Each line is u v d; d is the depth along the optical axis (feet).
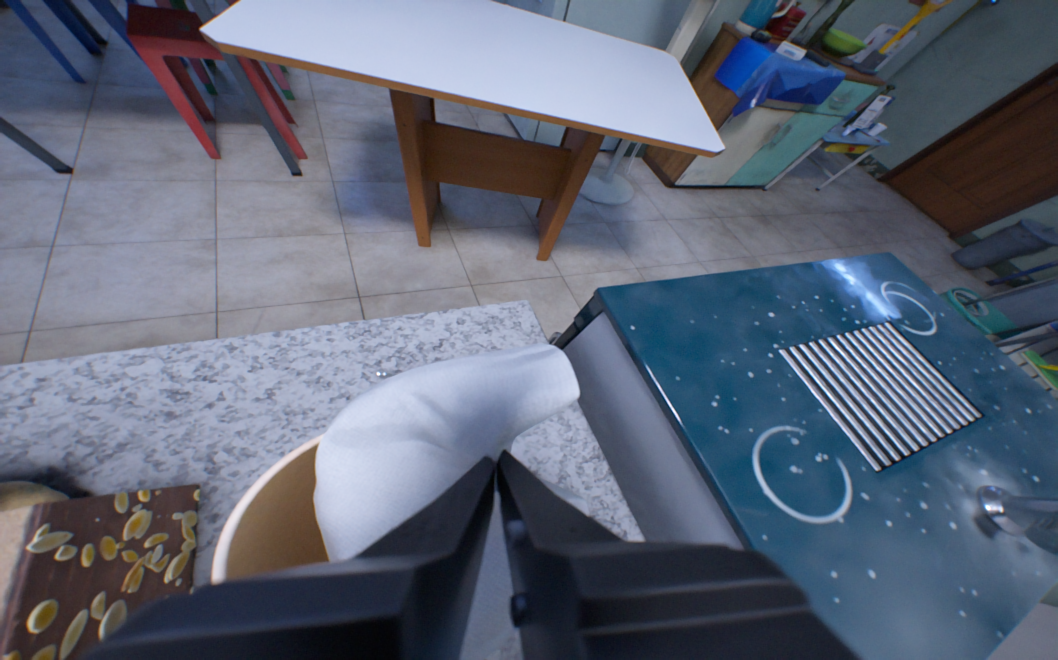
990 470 0.860
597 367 1.020
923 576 0.668
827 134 6.353
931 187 8.929
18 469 0.630
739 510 0.651
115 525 0.498
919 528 0.723
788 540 0.643
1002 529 0.763
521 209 5.343
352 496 0.485
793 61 4.508
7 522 0.401
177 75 4.167
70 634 0.412
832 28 5.367
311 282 3.826
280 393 0.801
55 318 3.048
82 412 0.696
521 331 1.051
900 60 6.455
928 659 0.590
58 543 0.419
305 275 3.855
